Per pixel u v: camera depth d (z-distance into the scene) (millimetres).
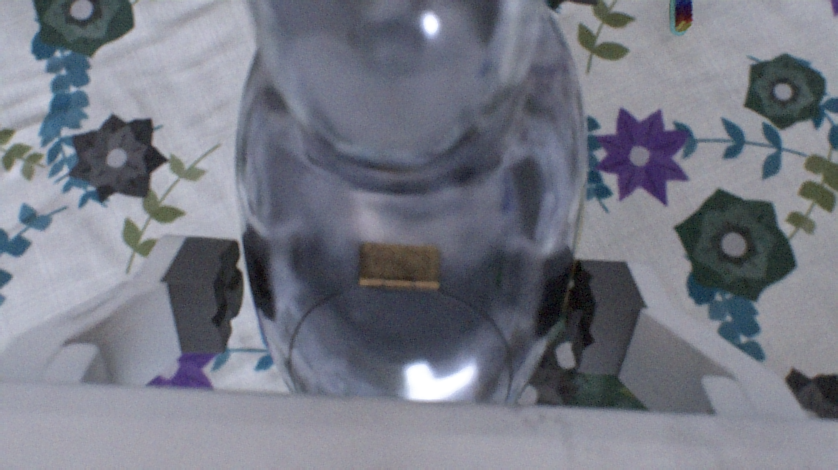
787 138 383
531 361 116
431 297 93
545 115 89
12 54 401
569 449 73
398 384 103
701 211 375
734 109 387
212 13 404
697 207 376
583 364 119
